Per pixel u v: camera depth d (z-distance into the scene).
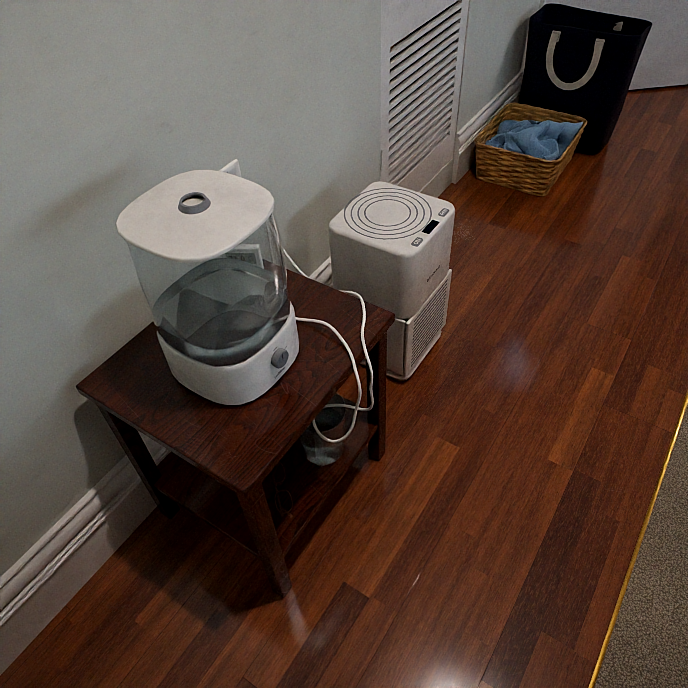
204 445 0.846
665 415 1.383
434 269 1.307
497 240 1.860
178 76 0.904
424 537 1.204
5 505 0.941
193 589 1.151
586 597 1.110
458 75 1.797
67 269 0.869
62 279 0.868
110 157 0.857
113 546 1.199
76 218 0.848
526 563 1.159
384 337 1.044
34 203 0.784
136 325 1.035
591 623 1.079
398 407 1.431
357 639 1.077
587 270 1.745
